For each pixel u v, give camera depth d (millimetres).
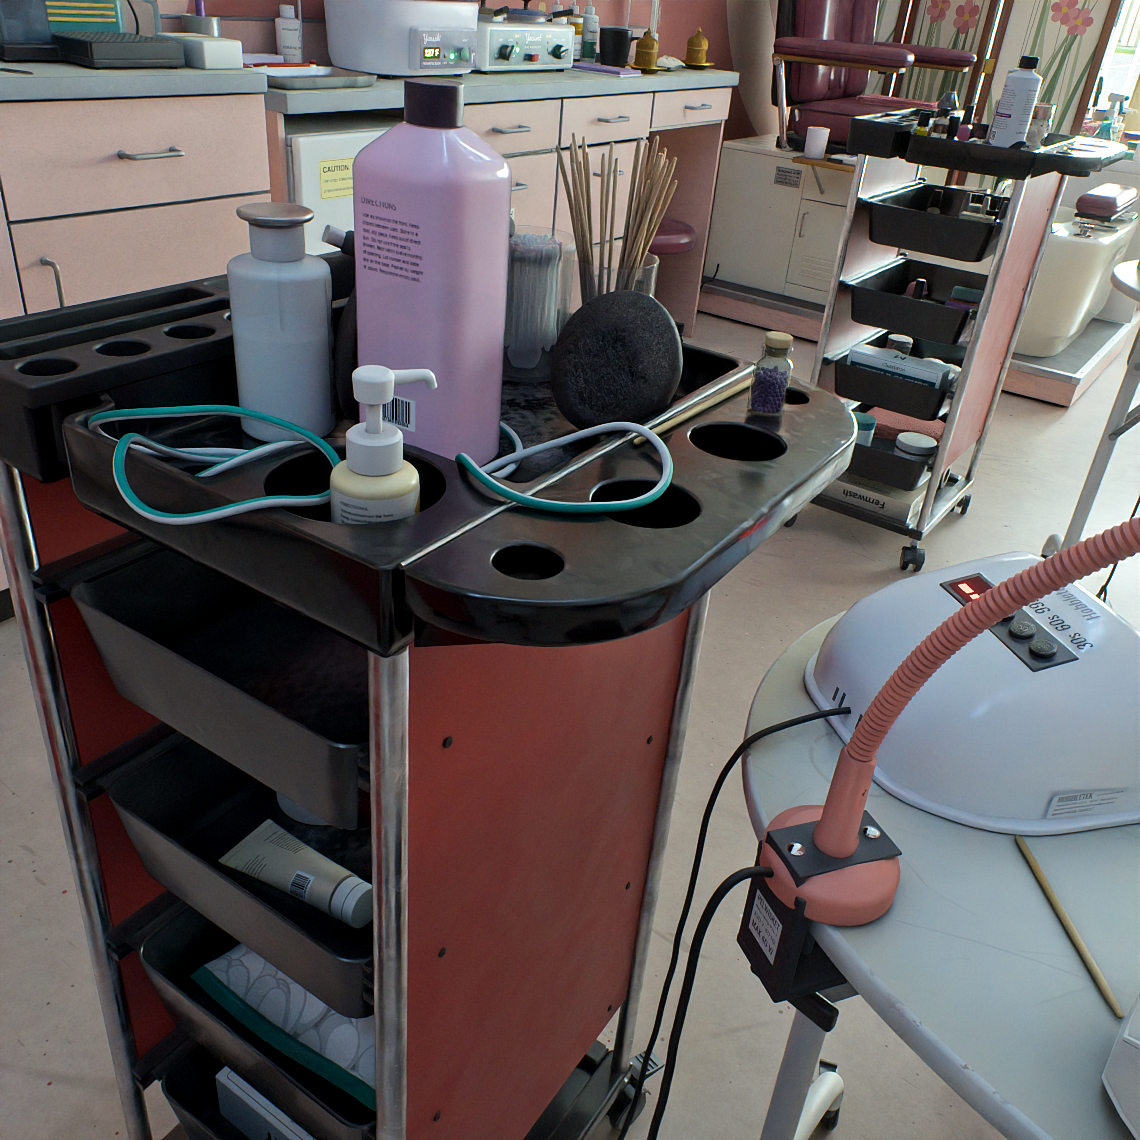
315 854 763
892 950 508
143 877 832
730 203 3851
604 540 473
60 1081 1143
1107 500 2724
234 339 602
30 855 1411
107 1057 1170
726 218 3881
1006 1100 445
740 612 2096
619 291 646
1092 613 633
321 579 462
